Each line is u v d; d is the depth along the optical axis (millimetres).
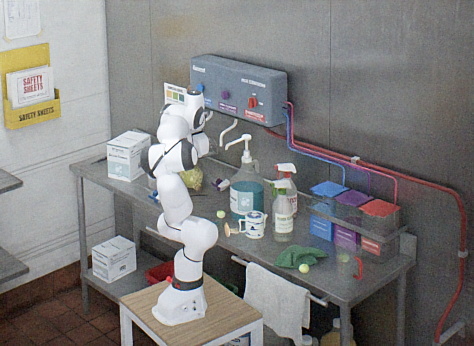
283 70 3416
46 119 4120
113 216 4641
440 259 2926
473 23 2691
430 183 2882
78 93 4357
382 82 3019
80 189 4060
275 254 3048
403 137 2979
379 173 3036
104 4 4410
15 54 4041
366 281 2831
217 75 3569
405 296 3075
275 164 3535
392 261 2969
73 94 4334
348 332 2764
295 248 3082
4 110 4021
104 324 4099
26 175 4182
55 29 4202
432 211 2925
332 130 3248
